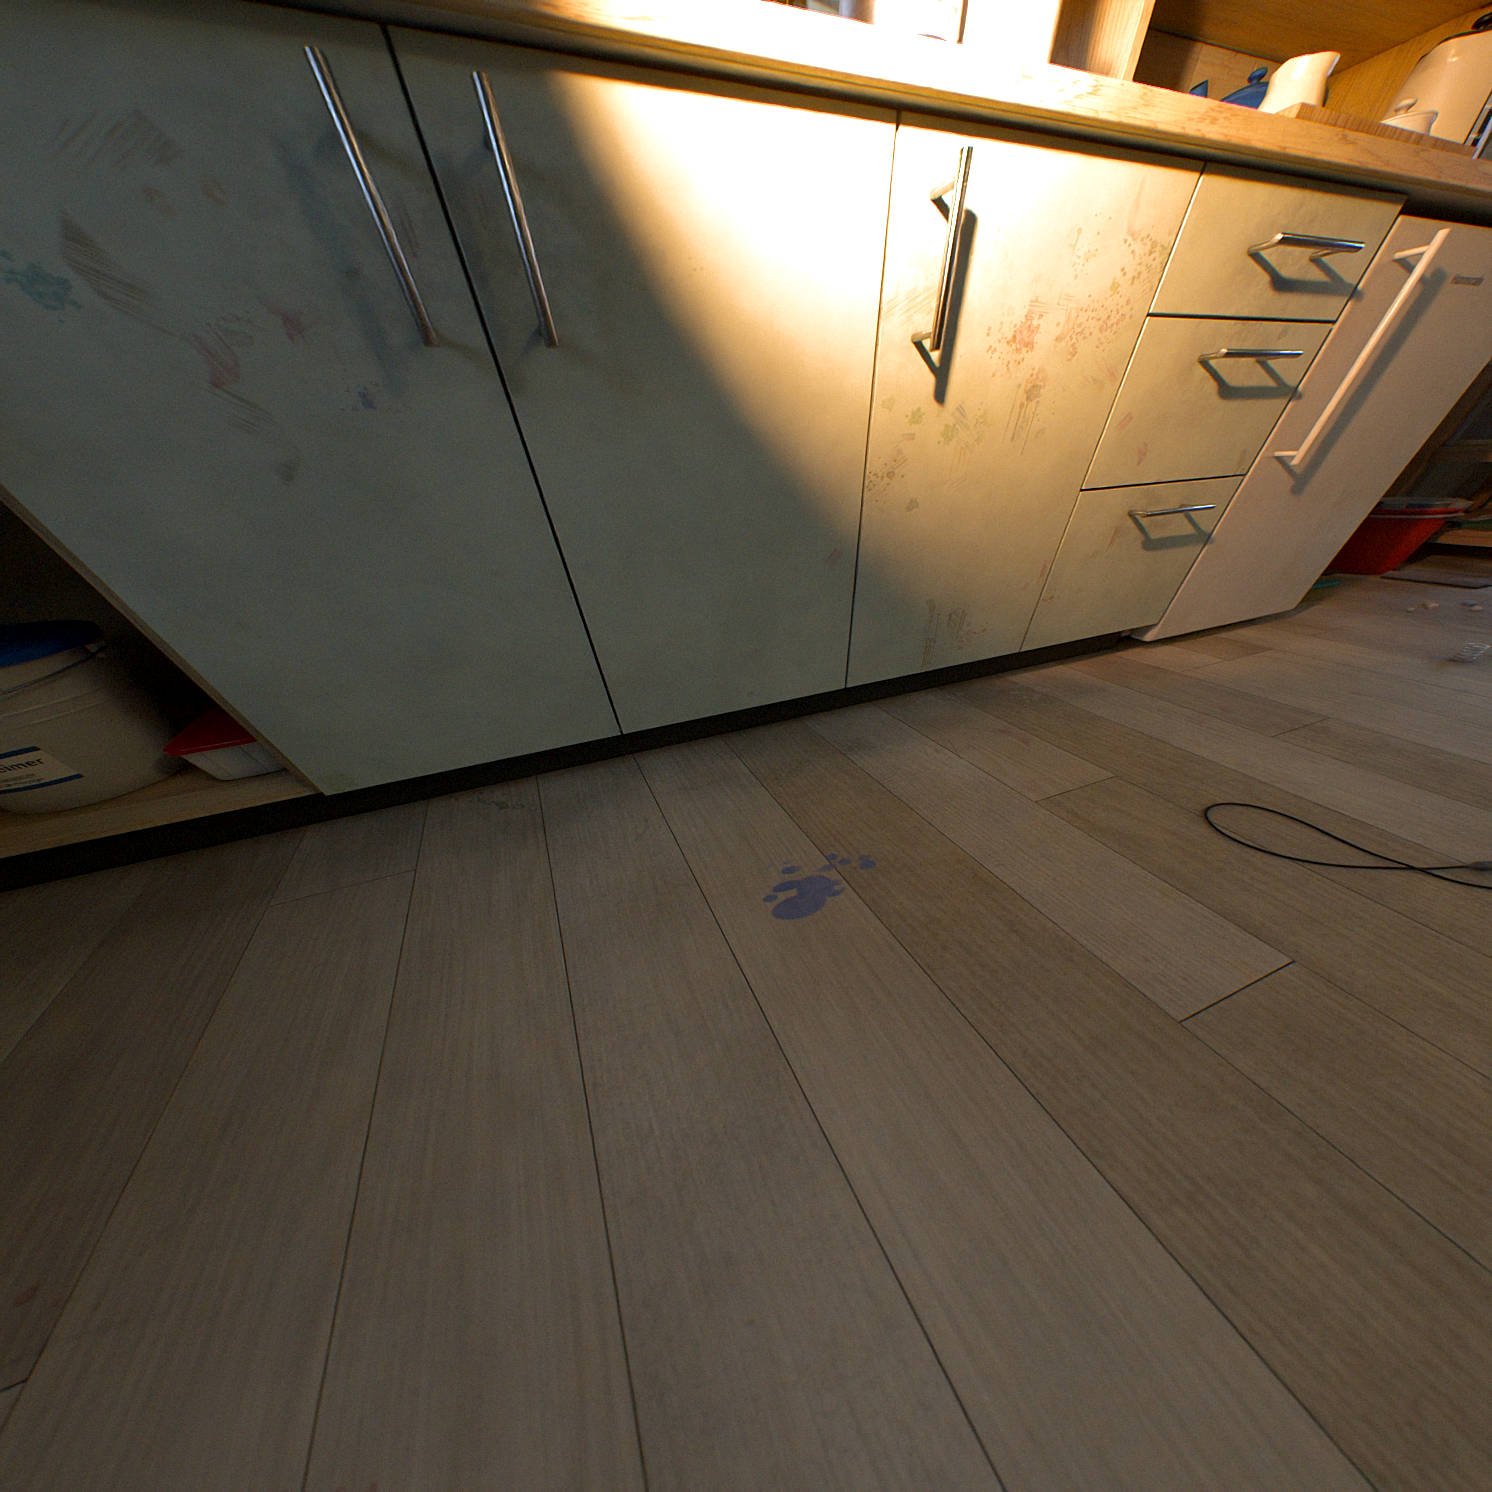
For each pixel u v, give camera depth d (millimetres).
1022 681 1077
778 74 391
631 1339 296
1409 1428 257
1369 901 540
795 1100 401
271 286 376
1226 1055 414
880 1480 251
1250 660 1116
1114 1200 339
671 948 531
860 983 486
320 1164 379
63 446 391
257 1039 466
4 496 409
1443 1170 344
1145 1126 374
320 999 499
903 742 879
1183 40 864
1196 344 687
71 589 807
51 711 586
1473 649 1034
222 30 306
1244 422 811
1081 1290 304
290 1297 318
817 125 422
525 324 438
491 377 453
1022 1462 254
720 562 648
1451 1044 413
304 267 376
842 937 533
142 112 314
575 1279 319
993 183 491
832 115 422
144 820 619
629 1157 373
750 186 432
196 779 697
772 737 917
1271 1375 273
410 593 544
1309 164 570
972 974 488
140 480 417
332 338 404
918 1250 323
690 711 794
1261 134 526
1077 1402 269
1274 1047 418
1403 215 678
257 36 311
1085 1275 309
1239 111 505
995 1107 390
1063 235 542
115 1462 267
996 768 795
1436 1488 242
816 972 498
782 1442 262
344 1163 379
